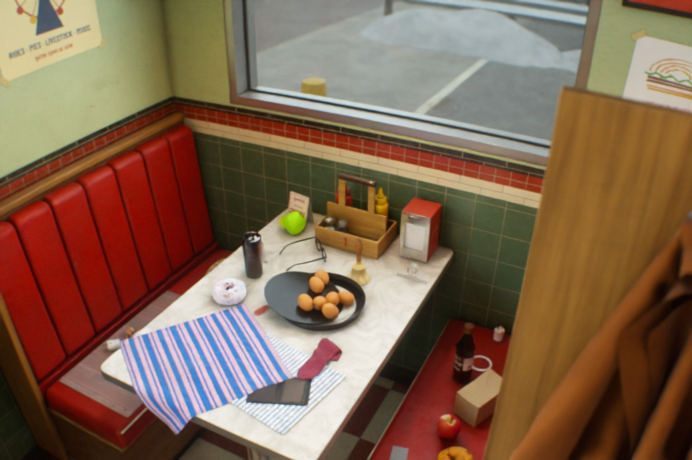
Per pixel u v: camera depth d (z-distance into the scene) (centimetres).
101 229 204.5
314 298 186.7
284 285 188.2
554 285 82.1
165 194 231.5
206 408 149.6
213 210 260.4
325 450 141.9
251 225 255.0
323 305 179.1
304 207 222.0
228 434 144.6
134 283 224.2
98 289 207.6
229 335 173.0
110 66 202.5
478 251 213.5
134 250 221.3
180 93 235.1
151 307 229.0
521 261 207.9
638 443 77.4
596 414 79.3
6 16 158.2
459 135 196.7
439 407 192.3
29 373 181.7
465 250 215.6
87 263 200.9
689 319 68.7
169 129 234.3
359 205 225.5
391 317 183.6
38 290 183.8
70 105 191.1
